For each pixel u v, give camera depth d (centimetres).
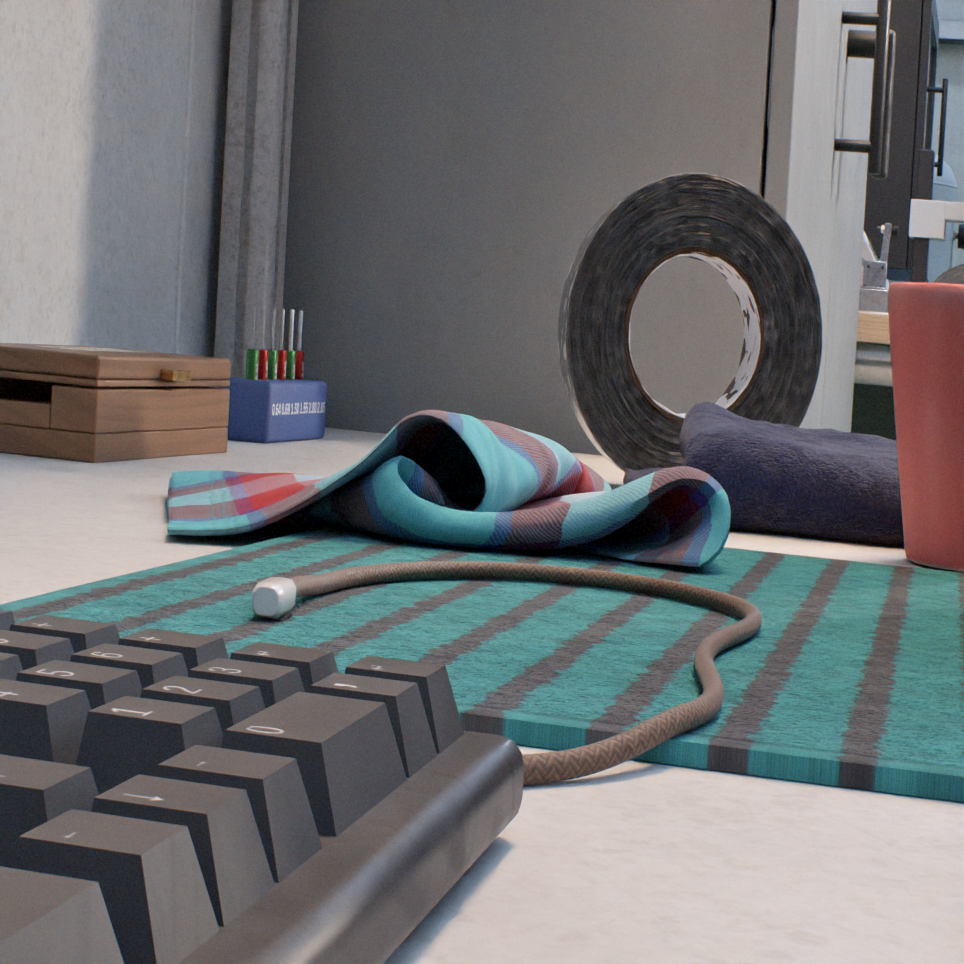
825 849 34.3
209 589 55.9
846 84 198.9
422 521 70.9
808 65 159.4
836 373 210.7
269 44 150.9
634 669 48.6
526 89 154.6
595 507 71.4
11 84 121.2
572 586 63.9
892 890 32.0
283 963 20.7
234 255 152.1
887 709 45.9
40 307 127.0
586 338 115.2
